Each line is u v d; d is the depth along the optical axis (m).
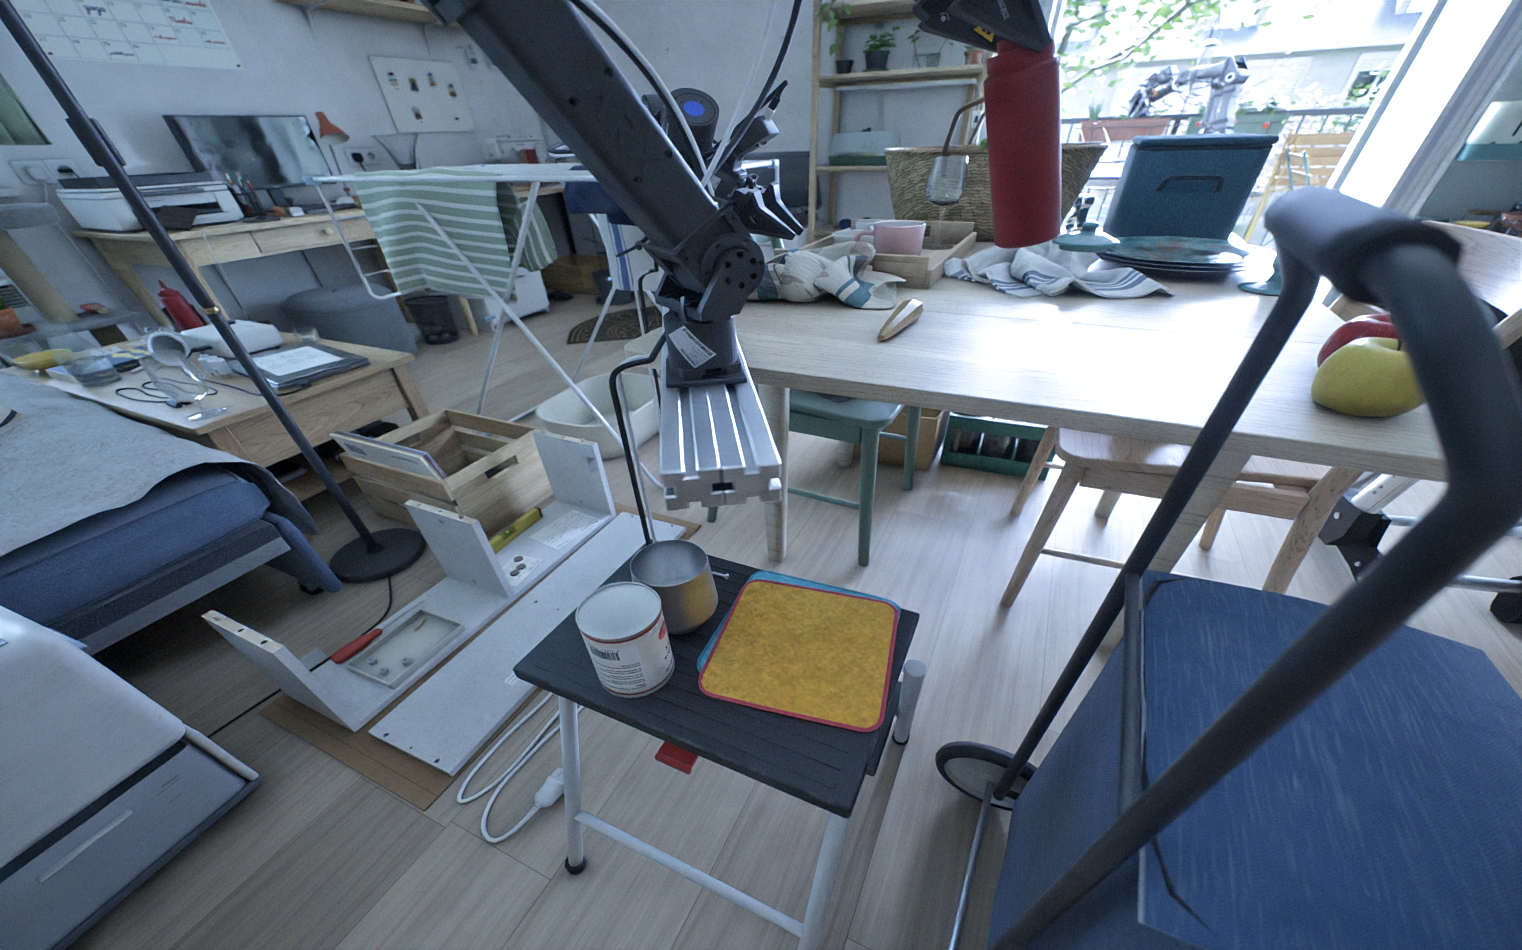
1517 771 0.338
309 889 0.781
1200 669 0.407
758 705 0.531
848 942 0.712
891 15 2.581
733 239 0.438
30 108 1.890
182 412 1.269
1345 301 0.958
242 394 1.351
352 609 1.252
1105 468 0.935
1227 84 2.572
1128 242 1.057
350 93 2.684
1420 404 0.462
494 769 0.923
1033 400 0.535
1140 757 0.360
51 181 1.963
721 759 0.492
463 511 1.367
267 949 0.724
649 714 0.529
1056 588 1.242
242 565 1.061
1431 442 0.445
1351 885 0.289
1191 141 1.007
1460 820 0.313
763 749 0.495
